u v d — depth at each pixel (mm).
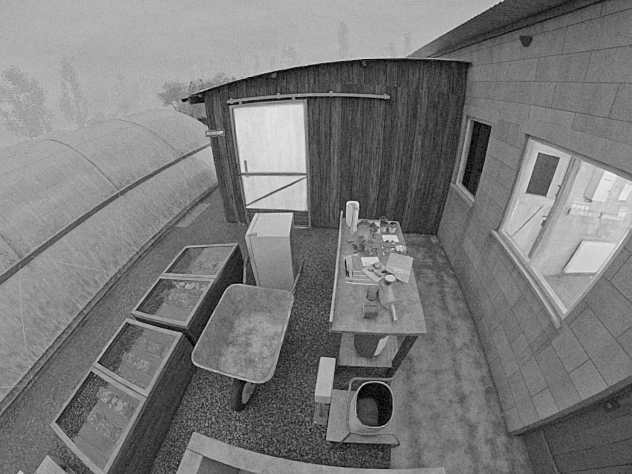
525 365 1173
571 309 911
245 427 1407
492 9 1132
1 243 1440
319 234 3795
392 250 2017
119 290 2640
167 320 1847
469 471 929
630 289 532
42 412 1050
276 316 2028
